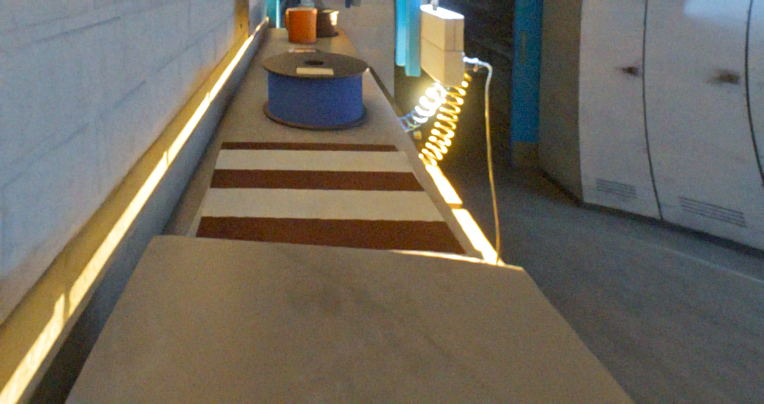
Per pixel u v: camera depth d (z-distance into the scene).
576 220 2.986
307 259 0.227
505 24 5.647
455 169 3.588
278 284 0.210
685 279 2.721
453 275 0.216
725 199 3.002
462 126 4.504
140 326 0.189
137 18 0.421
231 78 0.708
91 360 0.178
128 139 0.400
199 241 0.243
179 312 0.195
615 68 2.978
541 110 3.457
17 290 0.254
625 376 2.141
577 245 2.761
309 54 0.698
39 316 0.271
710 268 2.854
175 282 0.212
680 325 2.444
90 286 0.251
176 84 0.550
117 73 0.373
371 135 0.553
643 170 3.026
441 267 0.221
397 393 0.166
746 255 3.043
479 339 0.187
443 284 0.210
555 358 0.188
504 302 0.205
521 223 2.889
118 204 0.378
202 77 0.698
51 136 0.283
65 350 0.224
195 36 0.653
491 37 5.584
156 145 0.477
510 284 0.214
